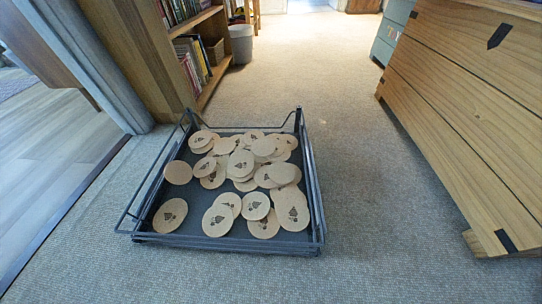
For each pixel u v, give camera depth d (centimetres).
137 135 82.3
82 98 114.8
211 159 64.4
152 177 64.3
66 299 39.3
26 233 51.3
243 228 48.7
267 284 40.3
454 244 42.8
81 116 98.3
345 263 42.2
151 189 55.4
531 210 30.2
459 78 46.3
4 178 68.1
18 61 149.4
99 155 74.4
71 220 53.9
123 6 49.2
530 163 30.9
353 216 50.1
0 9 54.6
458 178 45.9
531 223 30.0
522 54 32.1
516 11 31.3
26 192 62.5
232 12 201.0
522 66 32.2
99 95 65.0
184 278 42.0
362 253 43.4
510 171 34.2
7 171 70.9
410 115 65.6
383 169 60.6
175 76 66.1
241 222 49.9
